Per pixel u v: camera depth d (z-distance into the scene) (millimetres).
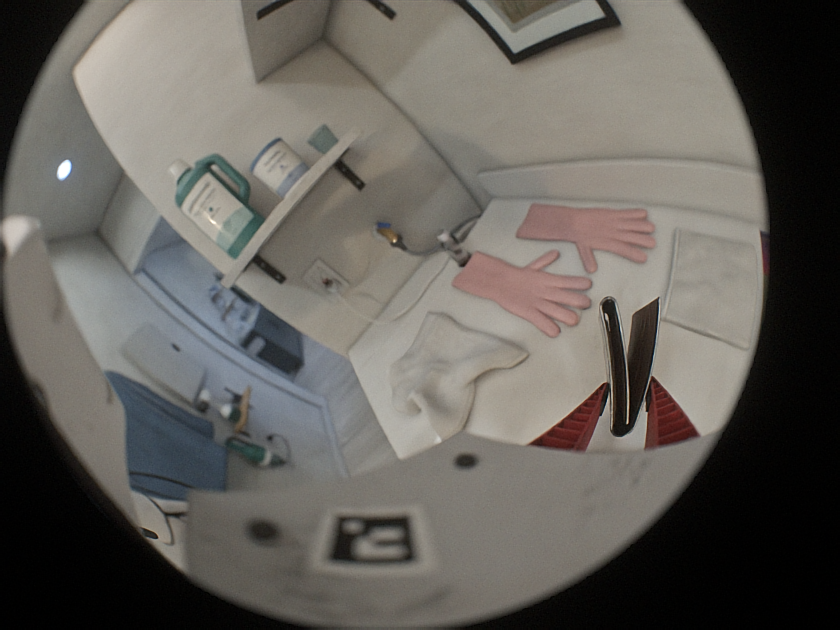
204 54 387
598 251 299
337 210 607
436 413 307
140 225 1101
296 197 427
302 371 2702
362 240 643
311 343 3076
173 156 422
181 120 411
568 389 215
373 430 1372
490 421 267
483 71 341
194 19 327
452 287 543
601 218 314
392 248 678
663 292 163
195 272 2890
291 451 1083
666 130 136
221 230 408
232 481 587
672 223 181
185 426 620
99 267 788
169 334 1108
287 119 522
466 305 473
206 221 393
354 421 1549
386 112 611
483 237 575
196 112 424
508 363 305
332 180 590
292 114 524
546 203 468
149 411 484
